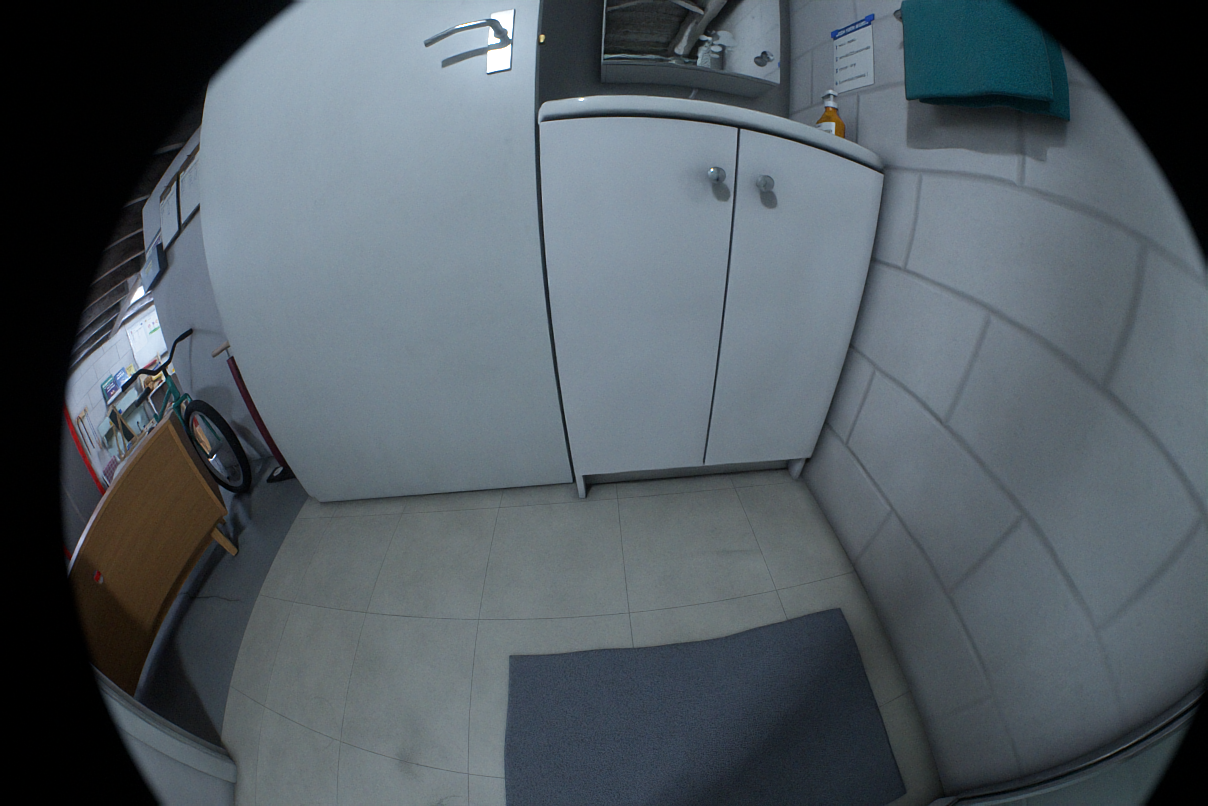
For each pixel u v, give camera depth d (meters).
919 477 0.481
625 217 0.417
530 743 0.413
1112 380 0.113
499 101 0.280
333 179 0.264
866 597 0.621
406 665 0.480
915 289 0.412
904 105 0.230
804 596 0.634
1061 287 0.151
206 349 0.493
